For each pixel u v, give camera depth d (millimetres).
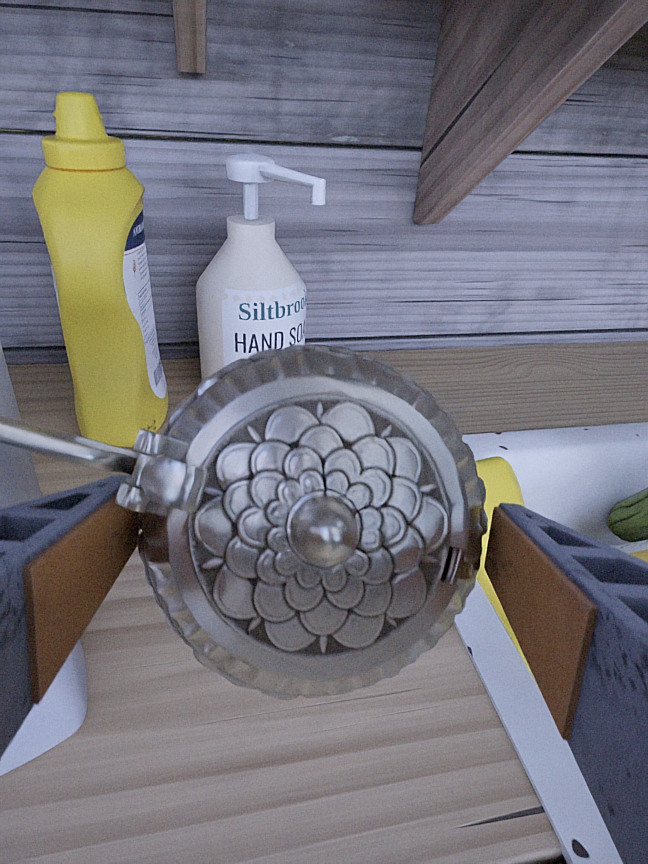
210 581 92
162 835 186
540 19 280
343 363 107
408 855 185
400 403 98
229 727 216
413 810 196
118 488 102
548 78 277
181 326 468
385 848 186
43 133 385
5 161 381
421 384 460
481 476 318
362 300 488
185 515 93
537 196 470
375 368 107
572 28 258
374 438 93
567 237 496
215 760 206
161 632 250
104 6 349
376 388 98
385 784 203
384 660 95
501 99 318
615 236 505
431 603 96
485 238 481
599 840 190
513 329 536
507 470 320
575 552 86
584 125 447
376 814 194
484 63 333
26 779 197
